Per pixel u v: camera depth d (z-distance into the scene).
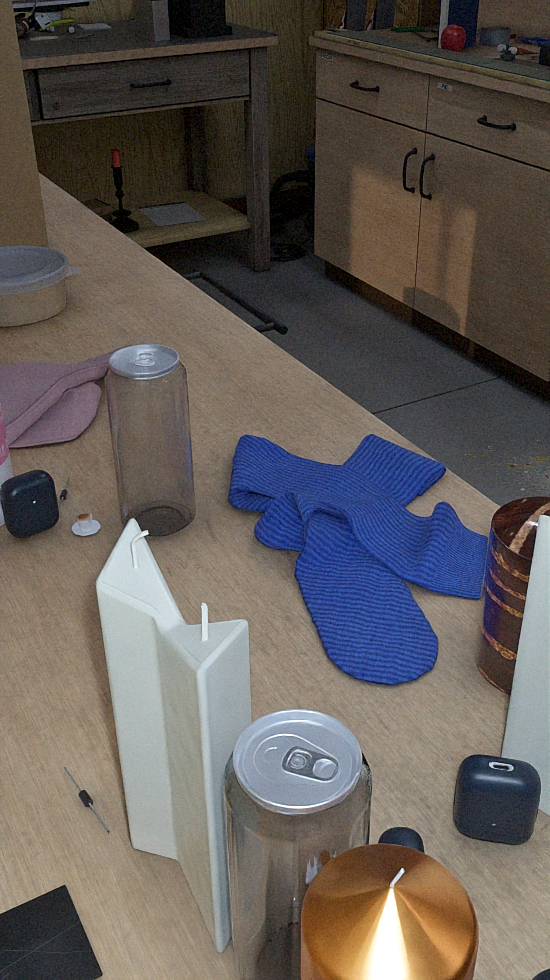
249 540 0.827
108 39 3.527
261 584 0.776
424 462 0.899
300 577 0.773
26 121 1.394
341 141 3.570
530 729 0.564
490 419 2.936
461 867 0.553
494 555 0.633
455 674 0.686
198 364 1.127
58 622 0.740
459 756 0.622
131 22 3.922
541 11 3.305
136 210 4.136
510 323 3.019
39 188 1.448
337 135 3.582
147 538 0.832
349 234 3.690
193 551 0.815
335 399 1.047
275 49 4.453
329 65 3.507
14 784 0.608
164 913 0.531
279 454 0.923
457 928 0.374
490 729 0.642
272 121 4.610
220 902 0.489
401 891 0.373
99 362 1.090
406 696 0.668
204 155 4.313
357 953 0.364
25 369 1.062
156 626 0.460
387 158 3.350
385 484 0.888
